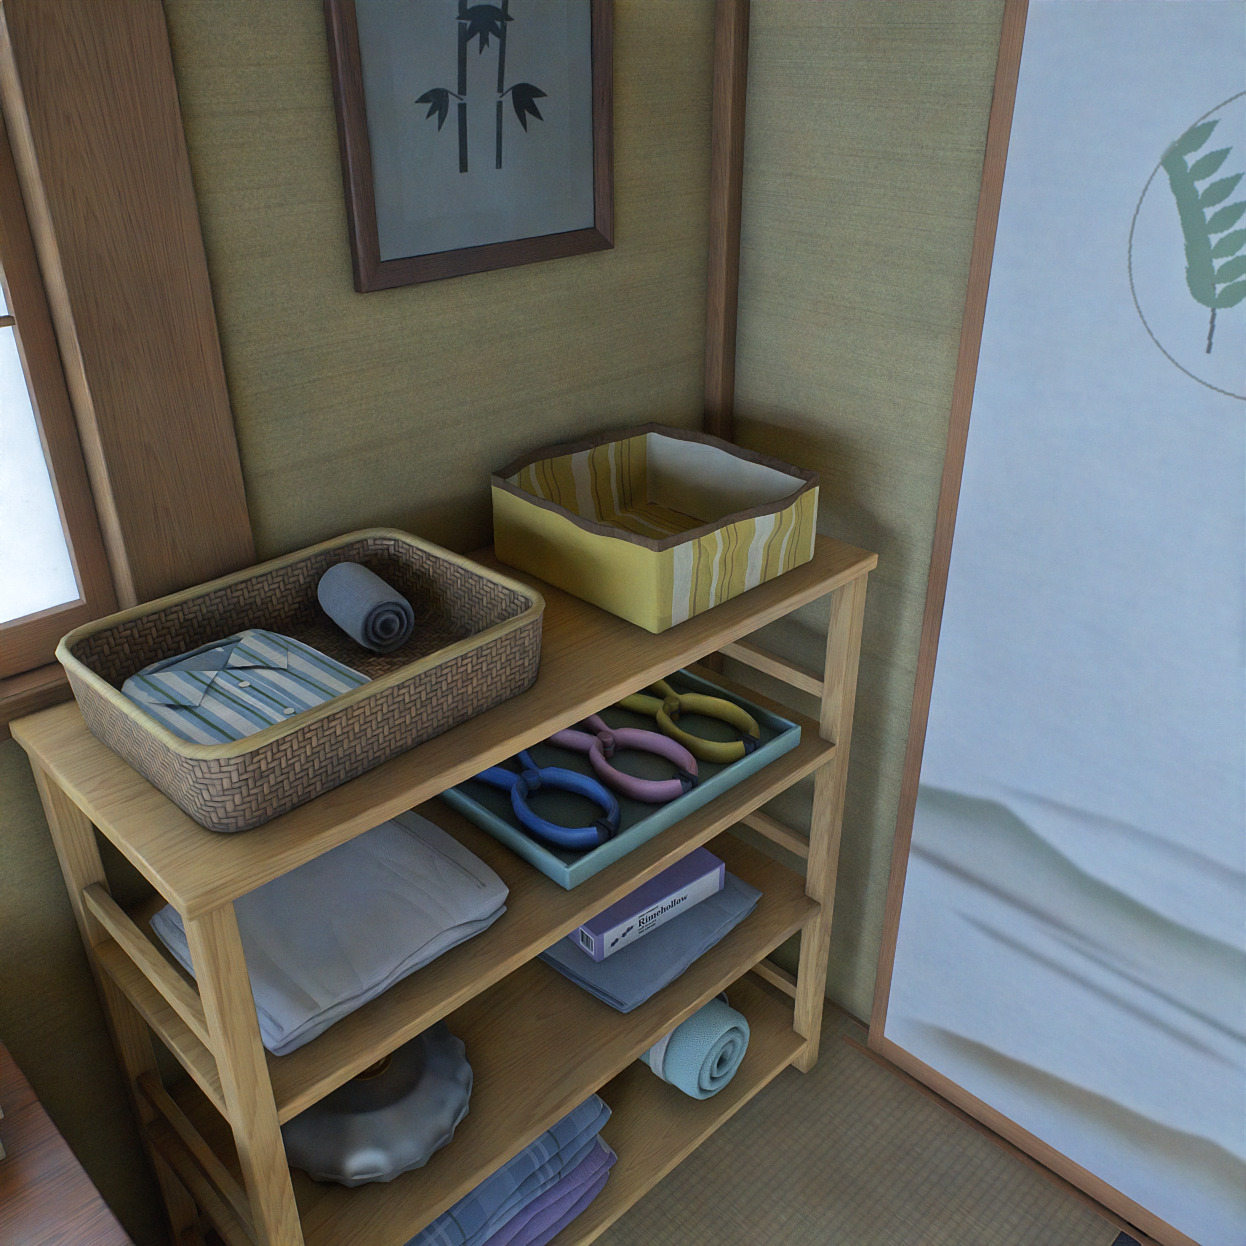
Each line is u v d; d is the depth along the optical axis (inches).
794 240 61.10
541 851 52.74
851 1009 78.47
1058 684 56.87
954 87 52.23
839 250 59.34
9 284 41.19
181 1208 57.76
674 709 63.56
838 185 58.13
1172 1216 62.81
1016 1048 66.86
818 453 64.67
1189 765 53.37
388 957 46.48
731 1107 68.43
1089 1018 62.36
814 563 57.17
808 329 62.35
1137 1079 61.43
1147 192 46.47
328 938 47.25
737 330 65.89
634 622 51.40
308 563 50.06
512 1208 57.20
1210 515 48.92
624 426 63.83
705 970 62.99
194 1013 41.83
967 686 60.82
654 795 56.84
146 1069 53.33
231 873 36.72
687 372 66.01
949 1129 70.66
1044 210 49.65
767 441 67.04
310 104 45.30
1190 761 53.26
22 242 41.03
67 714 45.06
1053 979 63.23
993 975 66.25
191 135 42.54
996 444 54.95
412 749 42.85
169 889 36.13
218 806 37.64
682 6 56.84
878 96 55.00
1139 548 51.62
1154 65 44.78
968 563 58.26
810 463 65.31
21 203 40.61
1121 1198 64.93
